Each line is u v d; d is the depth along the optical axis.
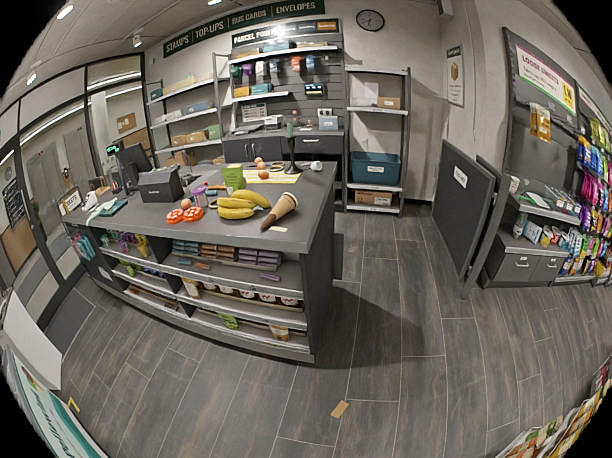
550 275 1.230
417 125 2.224
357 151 2.538
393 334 1.373
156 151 2.647
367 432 0.864
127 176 1.417
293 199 0.802
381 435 0.834
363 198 2.538
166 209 0.942
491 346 1.115
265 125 2.344
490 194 1.098
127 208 1.021
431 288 1.650
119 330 1.353
